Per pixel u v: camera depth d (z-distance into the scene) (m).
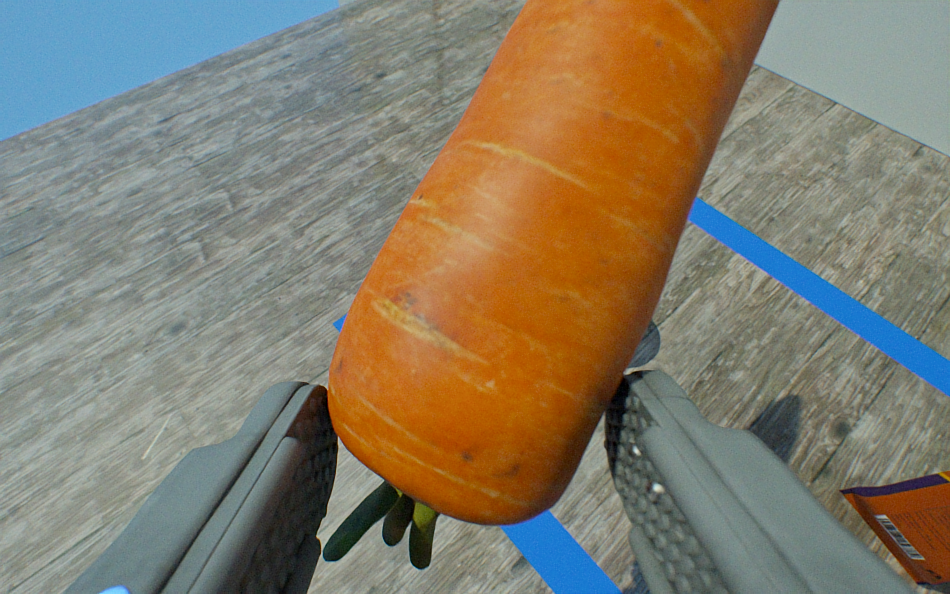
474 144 0.080
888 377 0.439
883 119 0.628
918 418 0.418
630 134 0.074
